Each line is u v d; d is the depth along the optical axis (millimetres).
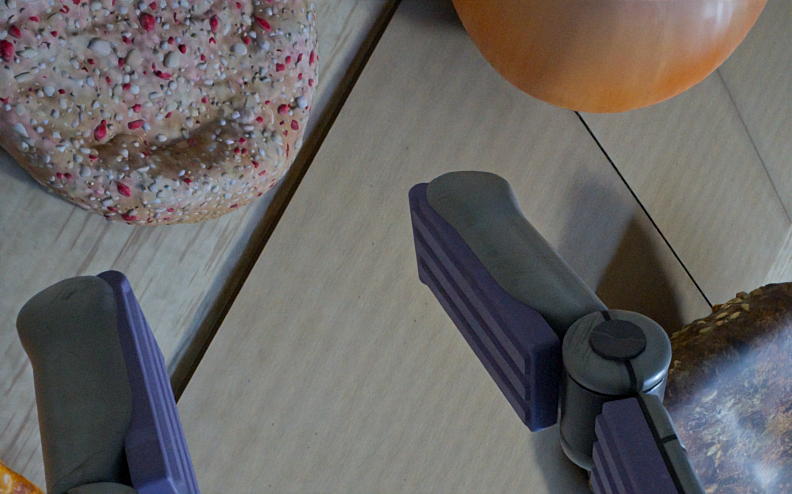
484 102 238
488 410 274
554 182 267
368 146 214
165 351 195
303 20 182
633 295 315
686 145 313
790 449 342
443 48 223
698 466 319
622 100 201
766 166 359
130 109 165
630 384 91
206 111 177
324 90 205
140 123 168
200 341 200
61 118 157
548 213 269
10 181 163
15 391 174
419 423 254
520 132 251
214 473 208
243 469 214
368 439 241
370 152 215
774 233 379
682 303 341
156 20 162
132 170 166
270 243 202
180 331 196
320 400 225
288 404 218
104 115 162
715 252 348
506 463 289
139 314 104
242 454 213
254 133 181
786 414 322
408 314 239
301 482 228
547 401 103
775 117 352
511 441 287
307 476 229
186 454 101
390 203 224
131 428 89
